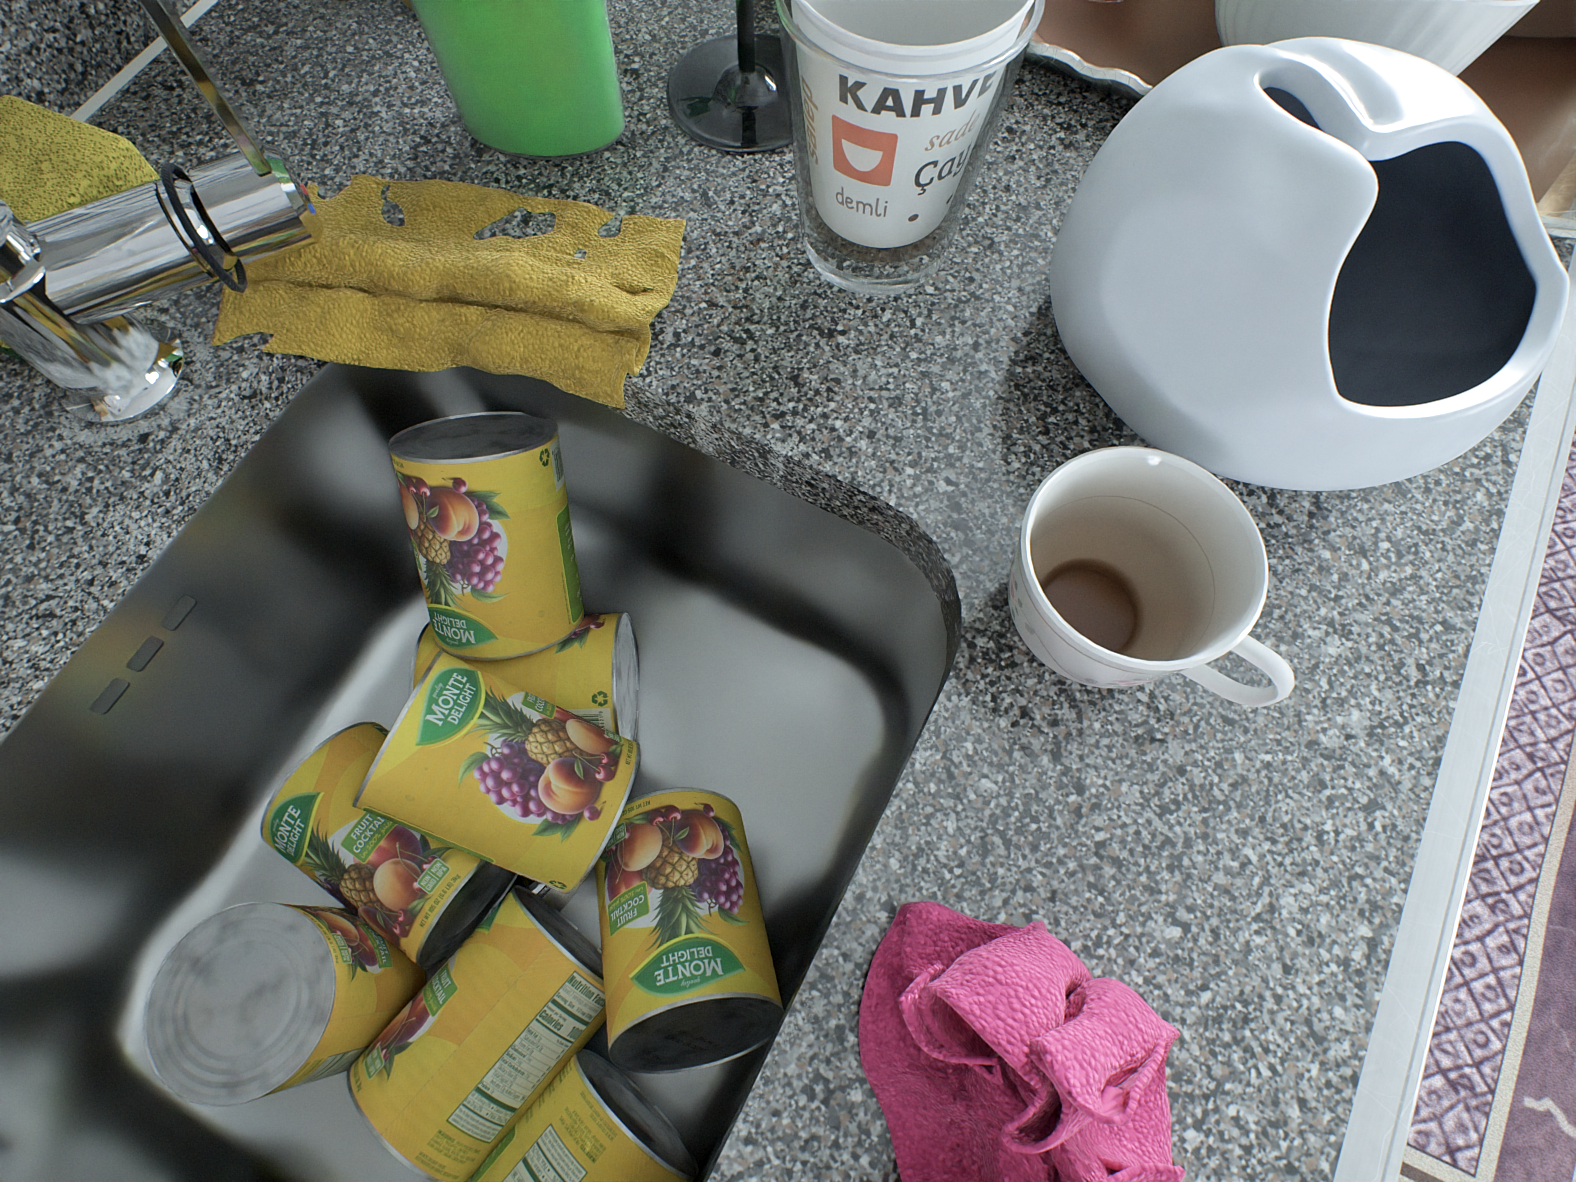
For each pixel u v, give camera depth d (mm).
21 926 380
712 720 503
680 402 345
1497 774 1184
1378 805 289
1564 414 343
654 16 423
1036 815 288
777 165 389
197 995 359
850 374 350
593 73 356
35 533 324
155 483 337
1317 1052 263
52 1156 356
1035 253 372
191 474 350
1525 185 281
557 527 422
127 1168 374
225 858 470
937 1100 248
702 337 356
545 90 356
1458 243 314
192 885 461
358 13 424
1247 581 261
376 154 391
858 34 319
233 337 356
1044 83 408
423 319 358
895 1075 255
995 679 305
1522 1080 1053
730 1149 254
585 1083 378
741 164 390
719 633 521
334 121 398
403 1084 372
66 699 350
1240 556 266
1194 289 270
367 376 414
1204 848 284
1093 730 298
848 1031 265
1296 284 254
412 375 426
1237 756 295
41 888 381
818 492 350
